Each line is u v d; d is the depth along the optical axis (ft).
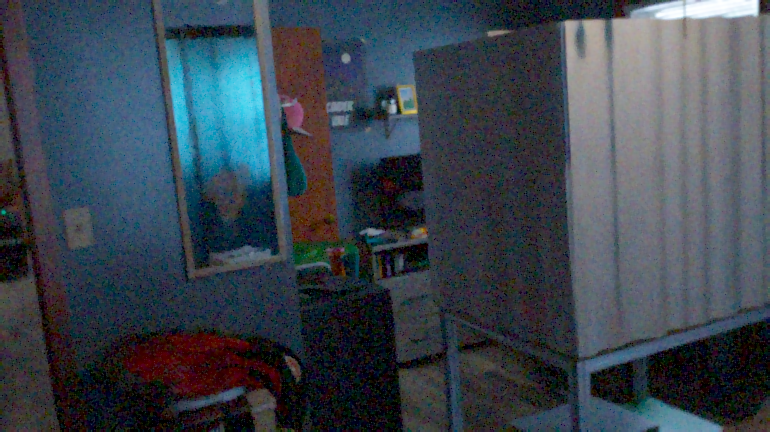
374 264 13.565
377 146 14.912
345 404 9.267
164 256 7.166
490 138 7.099
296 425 7.391
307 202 13.815
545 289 6.734
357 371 9.301
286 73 13.371
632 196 6.573
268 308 7.725
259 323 7.695
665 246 6.841
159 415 7.027
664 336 6.976
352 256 10.168
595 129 6.293
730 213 7.089
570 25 6.039
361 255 13.959
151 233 7.086
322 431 9.152
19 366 16.373
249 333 7.654
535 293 6.858
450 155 7.831
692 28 6.640
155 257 7.126
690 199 6.866
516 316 7.155
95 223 6.838
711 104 6.871
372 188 14.954
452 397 8.778
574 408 6.708
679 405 11.624
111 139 6.831
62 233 6.714
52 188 6.637
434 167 8.115
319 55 13.635
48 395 14.422
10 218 26.542
